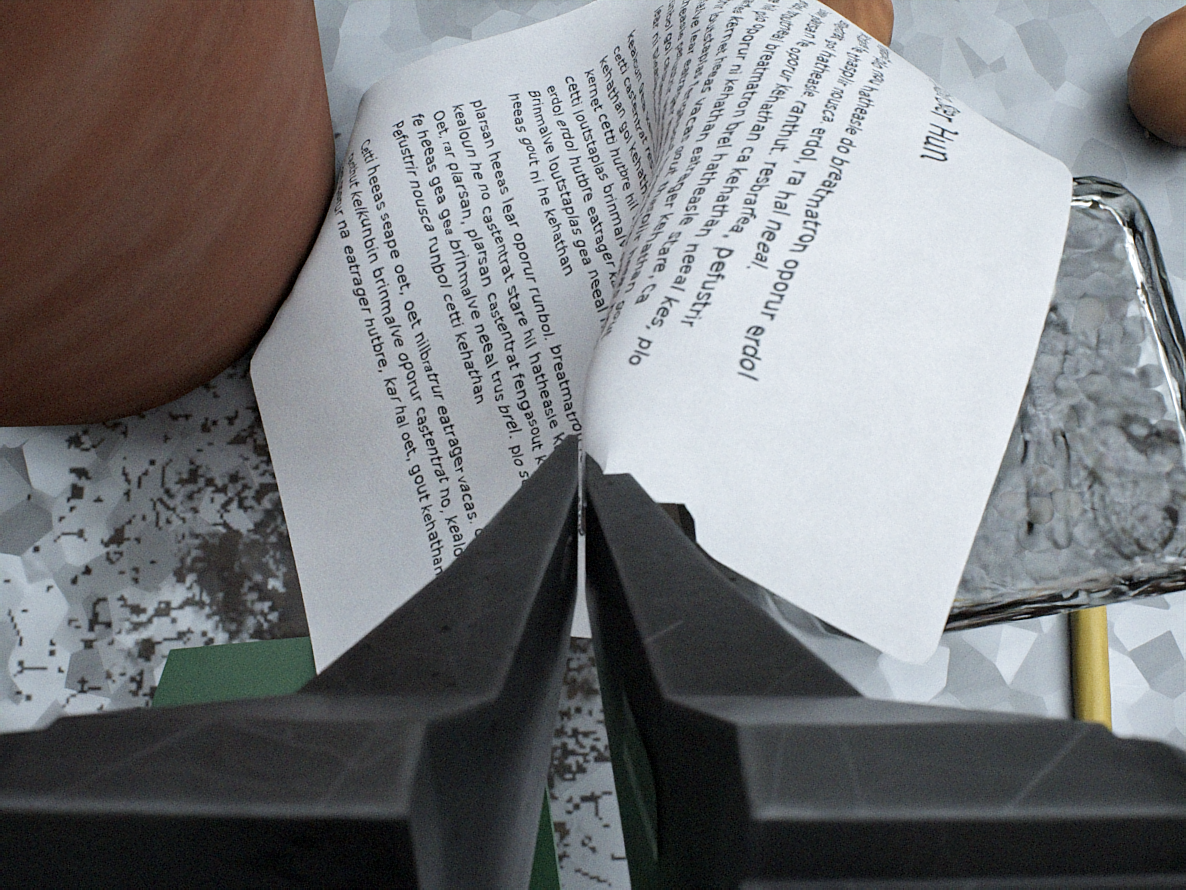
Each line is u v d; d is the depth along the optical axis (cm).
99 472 20.9
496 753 7.3
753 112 15.2
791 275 13.0
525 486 10.9
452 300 20.2
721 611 8.4
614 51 20.9
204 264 15.2
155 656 20.2
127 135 10.6
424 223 20.2
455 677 7.4
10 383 13.9
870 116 15.1
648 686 7.8
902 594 11.2
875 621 11.1
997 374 12.3
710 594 8.6
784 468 11.8
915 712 5.8
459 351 20.4
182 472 21.0
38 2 7.9
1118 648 20.2
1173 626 20.3
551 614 9.7
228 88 12.4
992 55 23.0
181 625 20.3
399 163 20.4
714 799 5.8
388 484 20.6
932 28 23.2
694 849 6.4
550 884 15.4
